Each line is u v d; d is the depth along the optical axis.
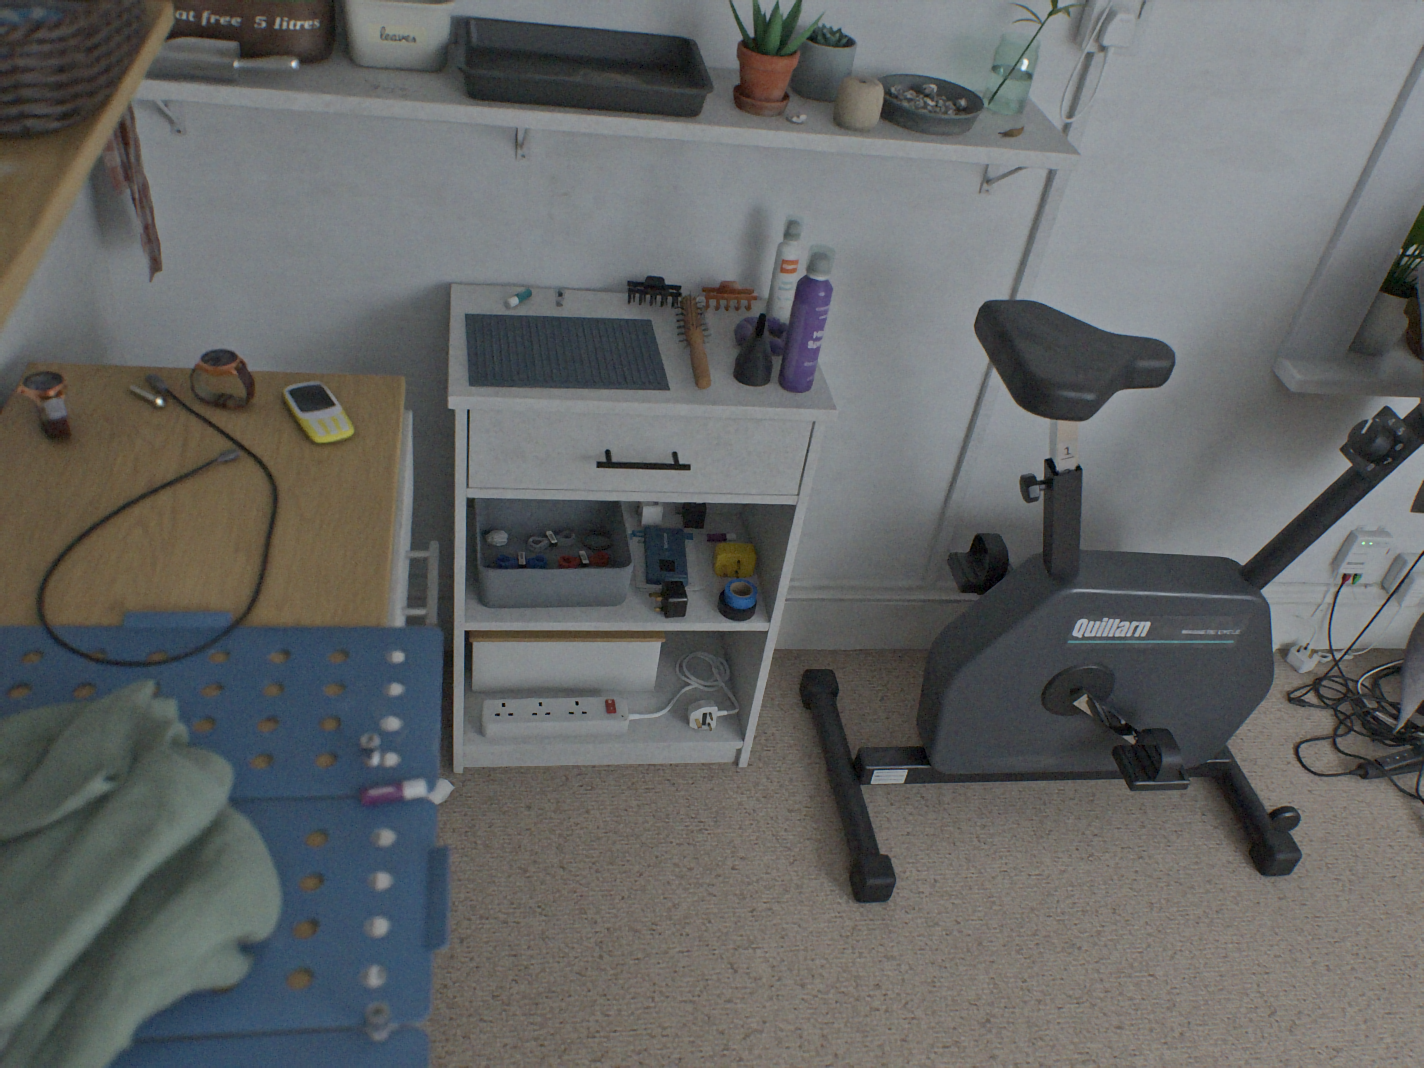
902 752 2.182
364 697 1.075
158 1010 0.838
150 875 0.849
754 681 2.099
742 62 1.575
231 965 0.829
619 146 1.785
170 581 1.157
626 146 1.786
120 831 0.826
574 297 1.878
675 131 1.557
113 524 1.206
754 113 1.606
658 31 1.689
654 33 1.690
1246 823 2.231
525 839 2.038
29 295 1.471
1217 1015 1.957
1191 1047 1.907
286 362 1.932
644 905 1.972
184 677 1.065
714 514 2.200
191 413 1.360
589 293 1.893
